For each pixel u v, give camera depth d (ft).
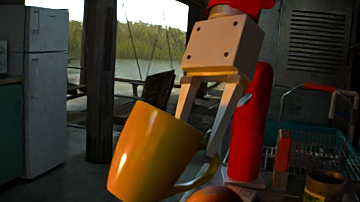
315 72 6.905
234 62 1.364
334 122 6.875
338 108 6.817
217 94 27.395
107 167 10.818
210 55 1.466
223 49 1.426
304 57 6.927
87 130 11.024
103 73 10.618
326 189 2.308
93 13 10.393
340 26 6.632
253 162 3.100
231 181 3.103
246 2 1.426
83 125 15.523
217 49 1.451
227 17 1.494
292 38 6.954
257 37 1.471
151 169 1.200
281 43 7.035
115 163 1.256
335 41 6.671
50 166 9.849
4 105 7.995
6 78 7.935
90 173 10.218
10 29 8.548
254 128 3.043
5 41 8.401
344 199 2.901
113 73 10.883
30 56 8.509
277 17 9.591
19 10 8.391
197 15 21.422
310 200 2.395
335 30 6.673
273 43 9.723
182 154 1.236
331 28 6.684
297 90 7.024
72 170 10.308
